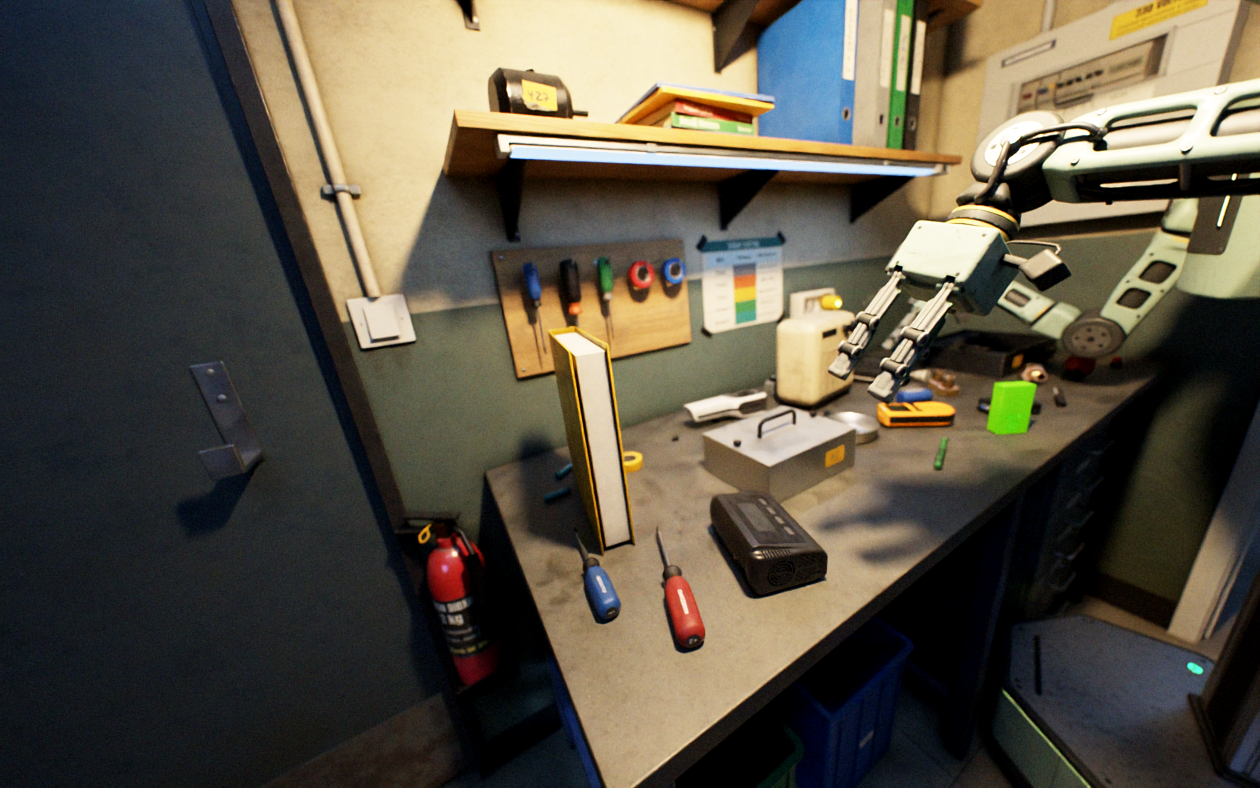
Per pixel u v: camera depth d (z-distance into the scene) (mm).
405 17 641
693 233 1003
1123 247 1125
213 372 638
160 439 628
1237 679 718
